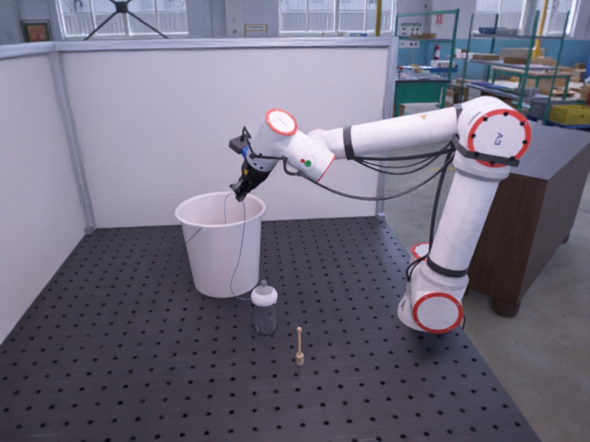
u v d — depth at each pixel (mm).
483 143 835
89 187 1745
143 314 1270
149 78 1593
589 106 6803
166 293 1371
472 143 839
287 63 1618
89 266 1528
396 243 1677
